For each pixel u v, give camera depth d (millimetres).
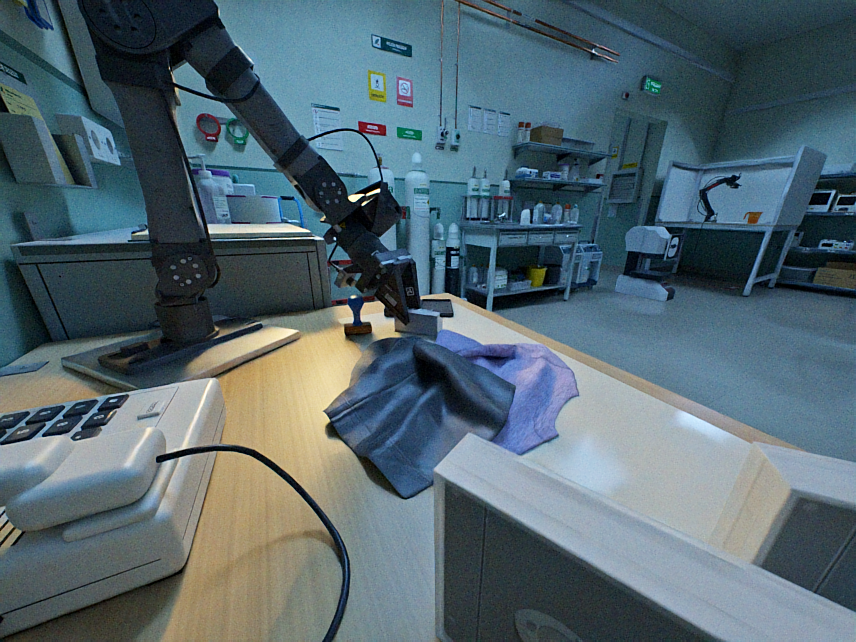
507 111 3102
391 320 613
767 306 3507
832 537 115
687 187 4810
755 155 4700
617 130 5131
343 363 440
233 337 485
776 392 1787
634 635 89
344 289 2859
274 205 1142
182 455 183
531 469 123
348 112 2443
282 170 456
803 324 2934
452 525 127
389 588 178
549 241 3131
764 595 83
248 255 606
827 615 80
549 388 377
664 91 4111
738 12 3755
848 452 1337
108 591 165
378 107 2534
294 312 655
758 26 4024
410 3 2419
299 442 289
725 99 4831
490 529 113
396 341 433
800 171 3466
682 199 4841
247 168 2246
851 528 112
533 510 103
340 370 420
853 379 1945
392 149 2686
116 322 542
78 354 425
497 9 2751
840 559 116
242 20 2001
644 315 3124
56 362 430
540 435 298
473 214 3097
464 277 3378
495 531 112
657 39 3718
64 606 158
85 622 162
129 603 170
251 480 248
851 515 111
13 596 147
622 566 87
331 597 174
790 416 1573
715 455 280
